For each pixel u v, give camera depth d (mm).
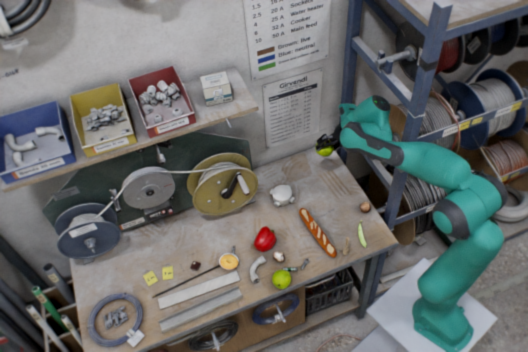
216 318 1661
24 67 1355
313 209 1926
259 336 2193
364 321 2481
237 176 1690
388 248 1814
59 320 1858
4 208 1697
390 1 1376
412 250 2619
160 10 1393
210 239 1862
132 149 1432
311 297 2198
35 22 1176
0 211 1700
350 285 2260
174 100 1544
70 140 1424
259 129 1924
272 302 1902
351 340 2422
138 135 1455
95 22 1342
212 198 1756
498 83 1919
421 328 1734
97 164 1572
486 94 1885
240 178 1668
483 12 1247
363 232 1844
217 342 1956
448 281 1423
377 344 2388
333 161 2082
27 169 1349
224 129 1846
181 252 1832
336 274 2478
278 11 1550
